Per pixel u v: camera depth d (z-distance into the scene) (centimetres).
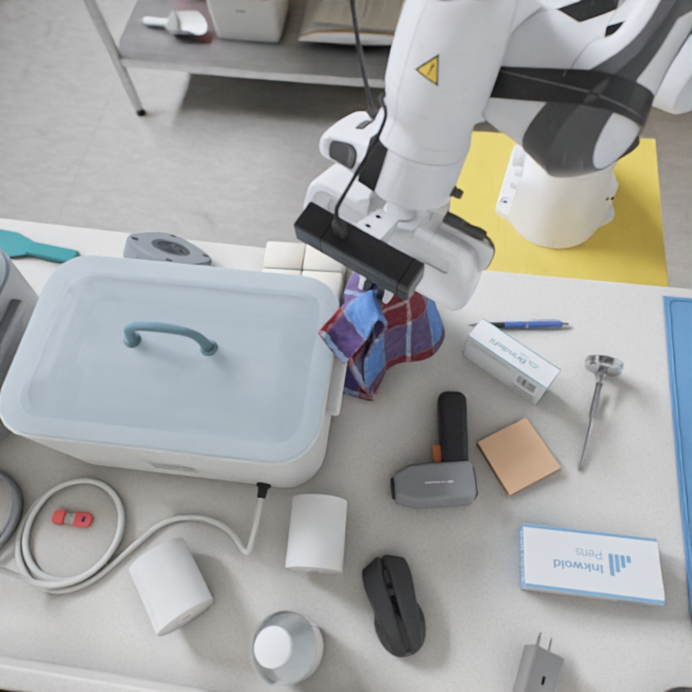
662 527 74.6
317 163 222.0
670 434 79.4
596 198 91.4
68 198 220.9
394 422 82.1
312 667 62.4
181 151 228.0
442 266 59.5
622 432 79.8
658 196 101.6
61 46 255.4
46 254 96.0
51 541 78.0
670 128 218.7
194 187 220.3
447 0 43.4
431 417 82.1
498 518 76.0
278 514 77.7
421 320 77.0
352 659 70.2
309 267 88.4
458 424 78.0
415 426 81.7
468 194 104.2
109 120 236.5
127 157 228.0
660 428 79.8
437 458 76.8
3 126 237.6
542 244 98.4
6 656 71.4
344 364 71.2
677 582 71.9
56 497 80.4
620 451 78.8
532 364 78.2
